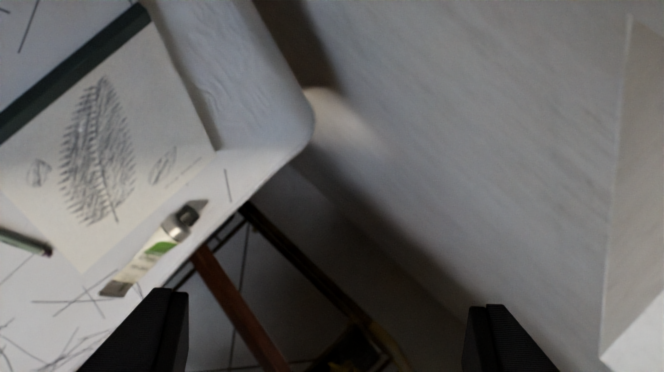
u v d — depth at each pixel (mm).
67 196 761
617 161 638
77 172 750
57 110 690
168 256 951
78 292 880
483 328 118
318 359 1687
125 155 779
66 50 674
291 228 2185
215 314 2156
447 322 2046
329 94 1209
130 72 719
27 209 737
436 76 796
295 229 2183
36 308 850
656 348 1189
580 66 560
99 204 797
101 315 934
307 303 2121
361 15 825
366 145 1287
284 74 900
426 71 807
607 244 796
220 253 2201
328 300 2114
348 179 1674
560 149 700
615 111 572
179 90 774
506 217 993
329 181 1904
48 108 682
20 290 816
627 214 766
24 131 680
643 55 527
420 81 844
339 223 2166
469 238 1239
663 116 645
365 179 1525
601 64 536
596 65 542
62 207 765
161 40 720
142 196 833
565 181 749
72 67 675
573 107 618
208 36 773
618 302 1020
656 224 884
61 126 704
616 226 765
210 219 963
